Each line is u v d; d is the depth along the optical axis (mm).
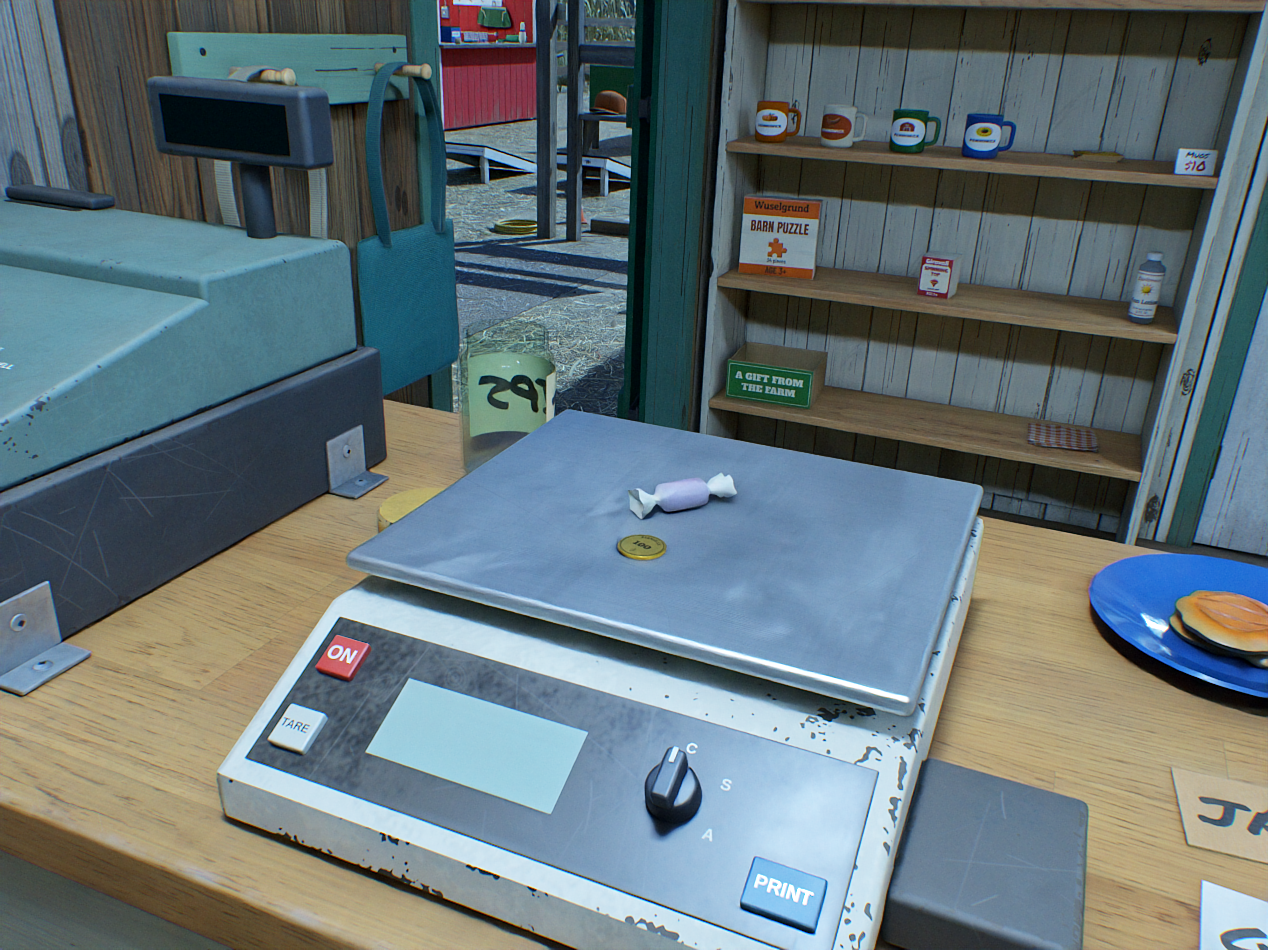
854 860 417
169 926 554
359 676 509
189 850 482
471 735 478
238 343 728
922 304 2580
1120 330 2426
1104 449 2656
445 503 600
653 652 508
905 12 2627
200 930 483
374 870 466
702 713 469
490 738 475
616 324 4698
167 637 641
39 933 611
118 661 617
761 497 624
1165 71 2459
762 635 483
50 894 590
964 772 505
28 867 589
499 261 5779
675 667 497
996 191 2690
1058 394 2809
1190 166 2285
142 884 489
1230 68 2409
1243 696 626
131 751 544
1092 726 593
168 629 650
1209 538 2816
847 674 457
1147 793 543
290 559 736
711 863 424
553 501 608
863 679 454
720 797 442
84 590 637
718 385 2959
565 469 652
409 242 1447
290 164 759
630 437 705
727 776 447
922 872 445
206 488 713
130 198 1091
